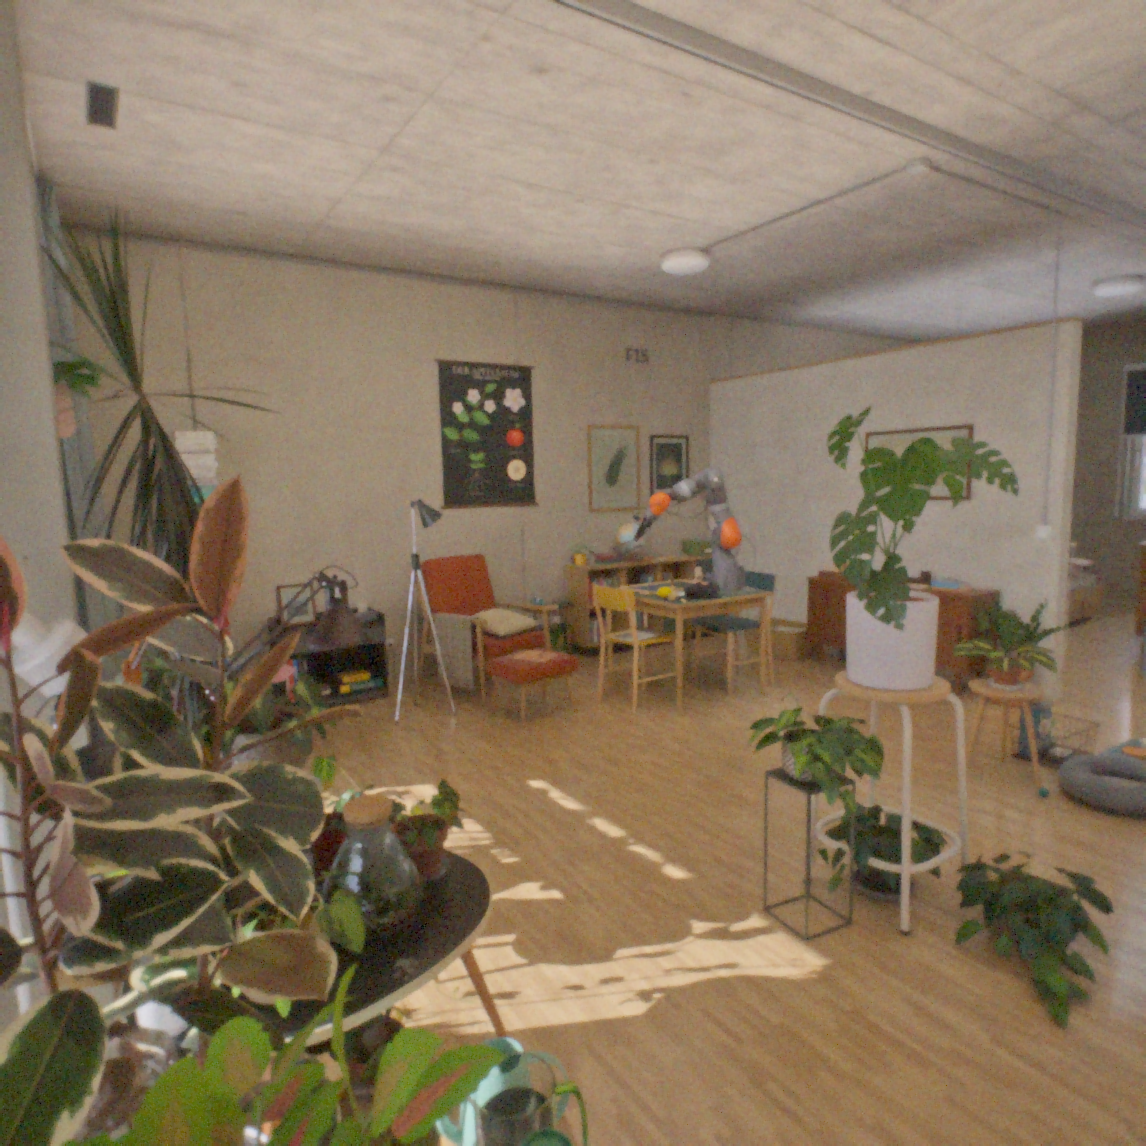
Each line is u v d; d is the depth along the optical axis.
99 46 2.632
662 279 5.860
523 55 2.744
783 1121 1.734
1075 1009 2.073
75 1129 0.777
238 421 4.964
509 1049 1.357
